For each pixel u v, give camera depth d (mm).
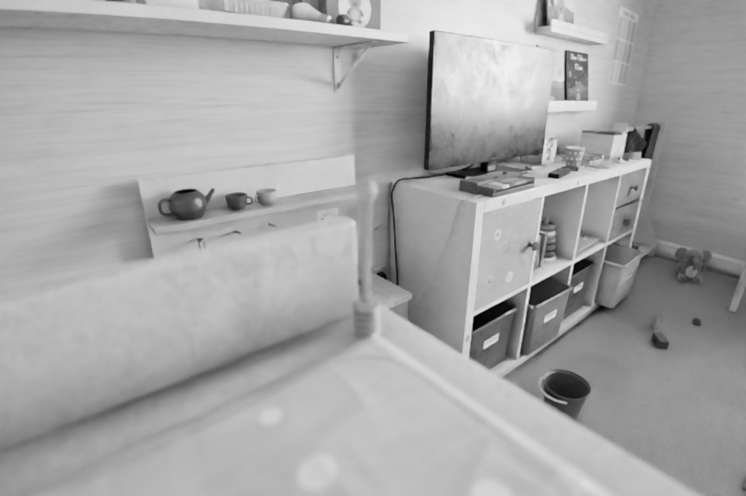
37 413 191
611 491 168
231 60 993
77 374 199
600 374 1599
